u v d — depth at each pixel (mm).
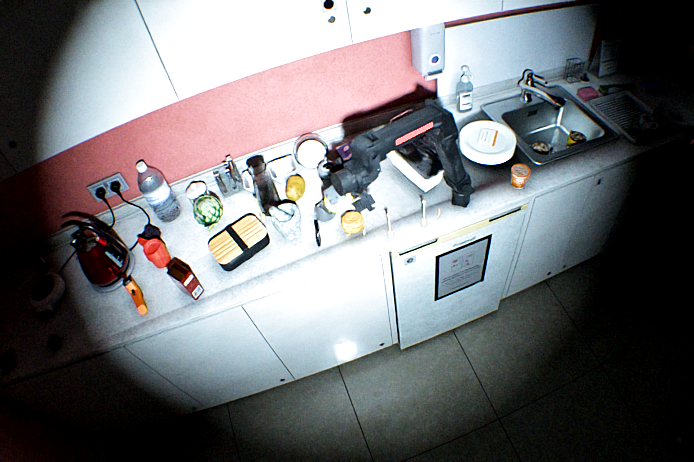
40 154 995
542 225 1633
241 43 1001
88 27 819
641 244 2191
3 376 1219
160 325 1283
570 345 1911
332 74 1512
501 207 1400
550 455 1609
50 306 1346
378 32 1102
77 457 1603
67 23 791
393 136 1007
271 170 1605
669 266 2067
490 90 1780
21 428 1334
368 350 1929
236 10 931
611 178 1563
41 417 1483
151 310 1324
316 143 1514
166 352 1420
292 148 1685
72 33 812
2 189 1321
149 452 1848
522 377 1860
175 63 975
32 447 1348
